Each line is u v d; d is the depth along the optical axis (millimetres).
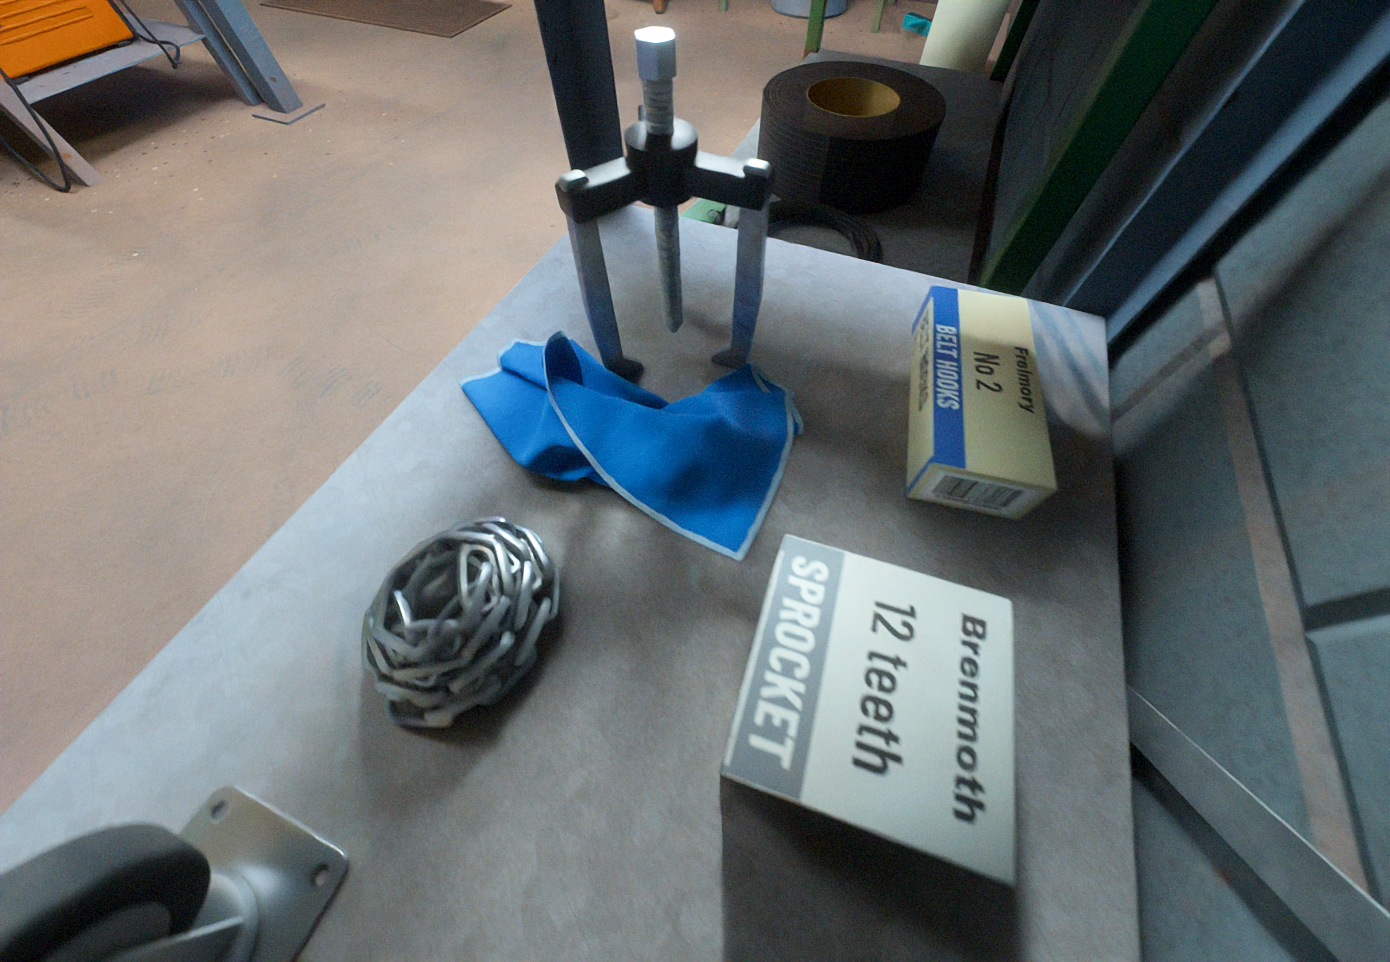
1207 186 313
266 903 199
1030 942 196
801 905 202
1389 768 154
